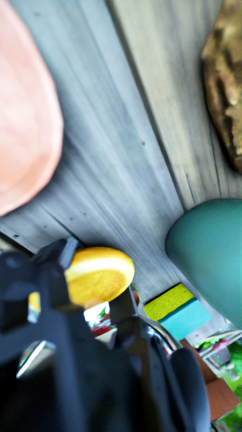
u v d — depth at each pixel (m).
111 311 0.103
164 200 0.120
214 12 0.076
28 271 0.051
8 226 0.091
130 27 0.069
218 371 1.990
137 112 0.085
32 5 0.057
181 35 0.076
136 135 0.091
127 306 0.102
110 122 0.083
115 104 0.080
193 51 0.080
